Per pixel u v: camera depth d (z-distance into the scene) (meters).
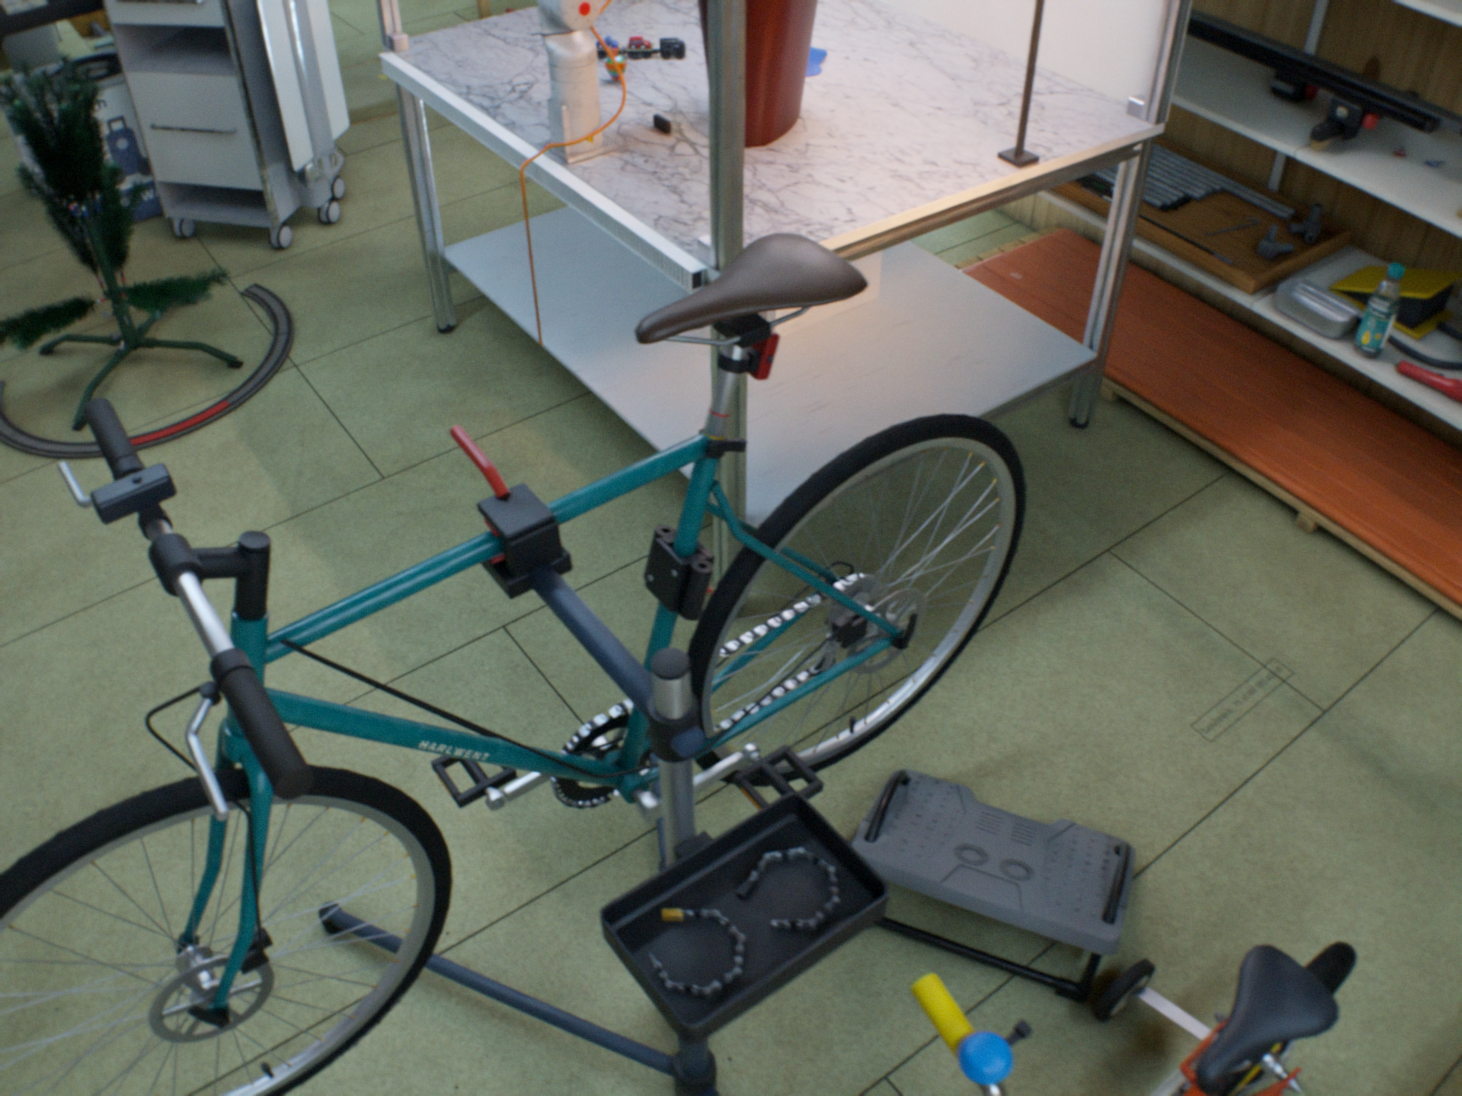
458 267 3.132
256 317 3.394
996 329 2.925
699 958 1.205
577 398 3.097
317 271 3.584
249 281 3.547
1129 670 2.426
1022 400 2.779
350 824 2.137
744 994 1.133
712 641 1.633
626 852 2.107
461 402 3.084
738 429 2.216
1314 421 2.918
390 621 2.513
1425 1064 1.786
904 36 2.822
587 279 3.082
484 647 2.462
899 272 3.120
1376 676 2.409
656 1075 1.804
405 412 3.052
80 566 2.623
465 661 2.433
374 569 2.628
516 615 2.530
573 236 3.251
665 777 1.198
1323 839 2.116
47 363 3.233
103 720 2.297
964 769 2.245
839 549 2.687
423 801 2.179
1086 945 1.812
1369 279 2.674
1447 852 2.086
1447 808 2.159
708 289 1.310
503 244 3.220
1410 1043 1.814
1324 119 2.537
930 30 2.859
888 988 1.916
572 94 2.211
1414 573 2.543
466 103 2.513
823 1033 1.858
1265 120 2.514
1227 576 2.631
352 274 3.568
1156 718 2.333
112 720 2.298
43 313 2.830
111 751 2.241
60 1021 1.824
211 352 3.178
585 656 2.448
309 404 3.079
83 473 2.870
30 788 2.168
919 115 2.464
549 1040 1.843
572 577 2.615
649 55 2.681
